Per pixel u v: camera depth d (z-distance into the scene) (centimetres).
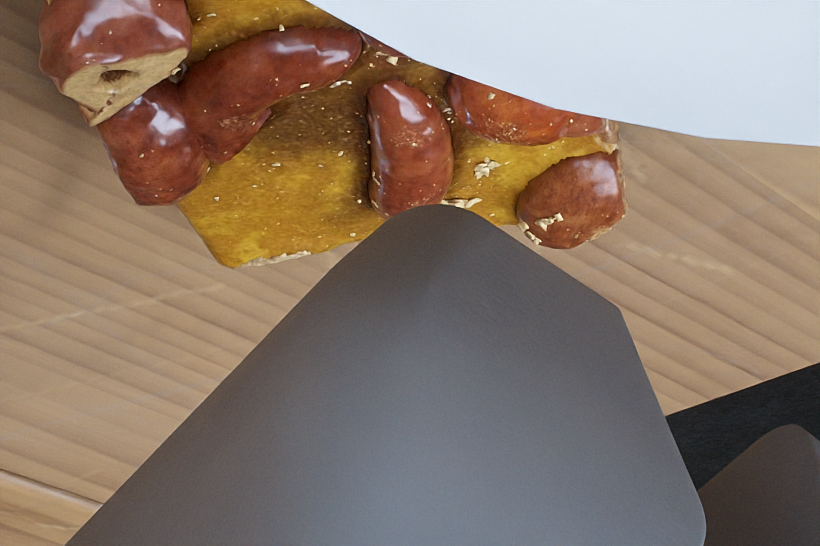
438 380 10.7
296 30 19.5
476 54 10.2
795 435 14.4
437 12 9.9
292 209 22.5
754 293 26.7
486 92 20.1
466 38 10.1
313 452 9.6
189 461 11.0
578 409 11.7
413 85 20.5
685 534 11.3
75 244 24.4
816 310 27.3
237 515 9.6
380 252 12.1
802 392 237.0
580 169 21.8
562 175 21.9
